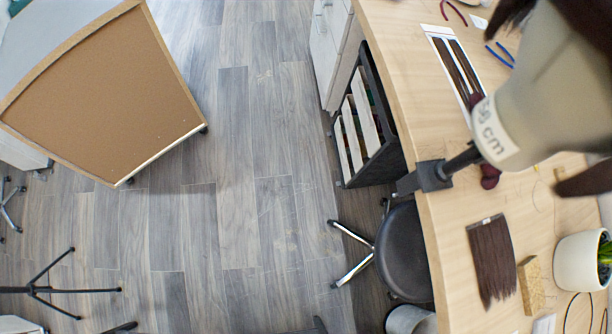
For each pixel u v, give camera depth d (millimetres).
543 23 100
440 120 416
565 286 284
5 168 1034
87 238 1019
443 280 316
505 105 175
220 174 1248
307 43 1633
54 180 1095
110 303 916
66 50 412
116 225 1077
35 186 1052
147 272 1018
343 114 1102
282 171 1287
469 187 373
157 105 850
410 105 420
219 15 1683
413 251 665
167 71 761
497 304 301
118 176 975
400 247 666
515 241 344
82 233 1022
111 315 891
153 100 815
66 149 637
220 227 1151
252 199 1219
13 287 421
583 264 248
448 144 399
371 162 829
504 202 370
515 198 375
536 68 117
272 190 1246
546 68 107
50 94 462
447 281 314
